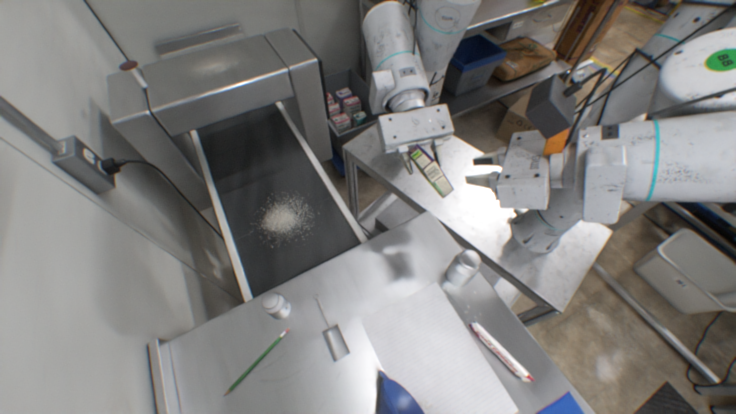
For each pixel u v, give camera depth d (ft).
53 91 2.215
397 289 2.224
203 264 3.674
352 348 1.998
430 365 1.933
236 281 4.797
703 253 4.908
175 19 4.489
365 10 5.893
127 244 2.250
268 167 3.357
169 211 3.395
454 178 3.484
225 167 3.363
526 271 2.831
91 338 1.521
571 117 1.051
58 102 2.214
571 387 1.858
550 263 2.875
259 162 3.401
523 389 1.855
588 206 1.134
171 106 2.476
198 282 3.254
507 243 3.000
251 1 4.810
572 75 7.731
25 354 1.168
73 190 1.924
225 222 2.958
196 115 2.640
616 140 1.050
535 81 7.295
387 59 1.703
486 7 4.887
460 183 3.441
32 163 1.679
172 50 4.710
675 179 0.962
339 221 2.947
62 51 2.639
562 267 2.850
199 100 2.553
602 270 4.932
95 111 2.741
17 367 1.118
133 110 2.414
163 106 2.452
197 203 3.432
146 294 2.188
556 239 2.809
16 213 1.427
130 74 2.467
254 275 2.637
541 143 1.339
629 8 11.401
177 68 2.757
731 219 3.616
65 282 1.525
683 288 4.689
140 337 1.898
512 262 2.884
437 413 1.787
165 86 2.598
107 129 2.814
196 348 2.003
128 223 2.386
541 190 1.168
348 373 1.915
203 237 4.186
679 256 5.234
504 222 3.140
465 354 1.968
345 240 2.827
